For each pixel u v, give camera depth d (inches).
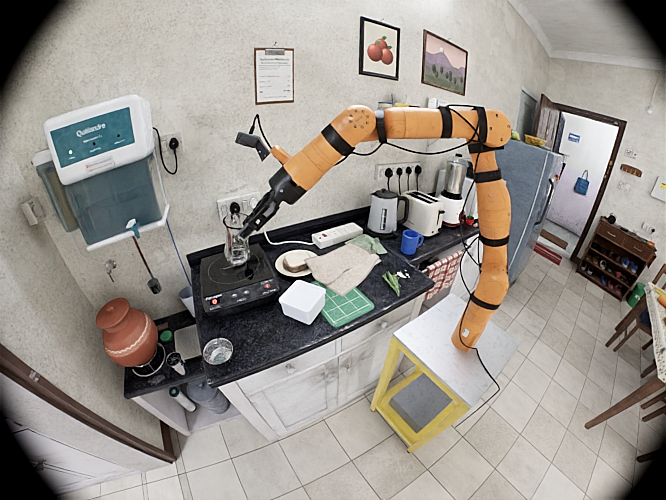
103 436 18.79
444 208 52.08
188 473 30.51
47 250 19.48
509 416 42.17
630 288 63.80
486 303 23.76
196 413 42.02
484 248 24.26
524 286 84.89
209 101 28.22
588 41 46.92
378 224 47.14
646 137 49.00
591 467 24.53
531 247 72.29
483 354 27.76
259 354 25.57
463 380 24.83
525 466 30.41
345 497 31.04
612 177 69.34
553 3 36.79
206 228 37.84
